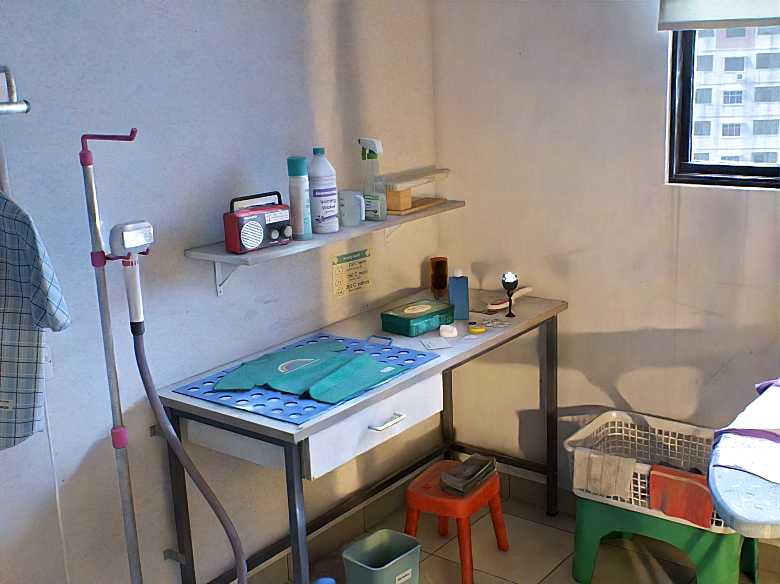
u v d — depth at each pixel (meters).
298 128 3.039
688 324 3.168
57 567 2.524
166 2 2.583
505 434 3.724
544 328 3.510
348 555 2.956
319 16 3.053
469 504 3.111
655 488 2.889
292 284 3.103
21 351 1.891
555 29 3.225
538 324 3.329
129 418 2.651
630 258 3.242
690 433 3.186
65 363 2.469
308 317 3.182
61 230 2.414
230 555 3.026
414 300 3.511
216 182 2.797
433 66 3.554
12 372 1.898
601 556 3.310
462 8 3.425
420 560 3.334
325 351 2.938
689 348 3.184
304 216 2.779
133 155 2.558
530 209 3.436
